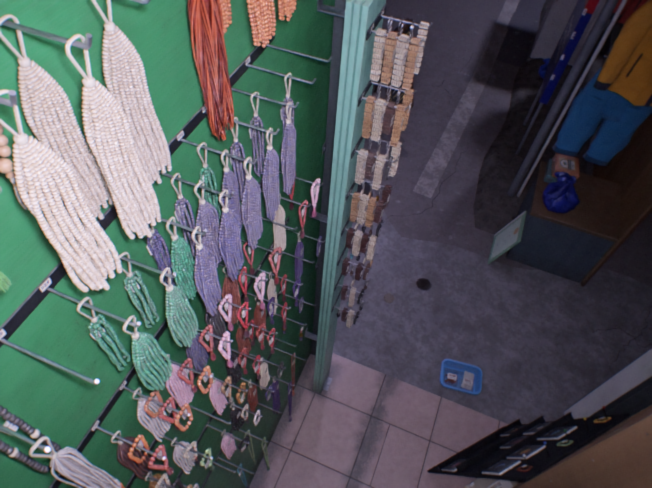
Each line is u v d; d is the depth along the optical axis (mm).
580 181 3228
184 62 723
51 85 438
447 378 2908
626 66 2293
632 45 2207
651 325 3203
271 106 1089
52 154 379
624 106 2634
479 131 4273
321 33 1235
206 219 772
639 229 3696
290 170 957
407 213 3664
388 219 3619
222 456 1755
